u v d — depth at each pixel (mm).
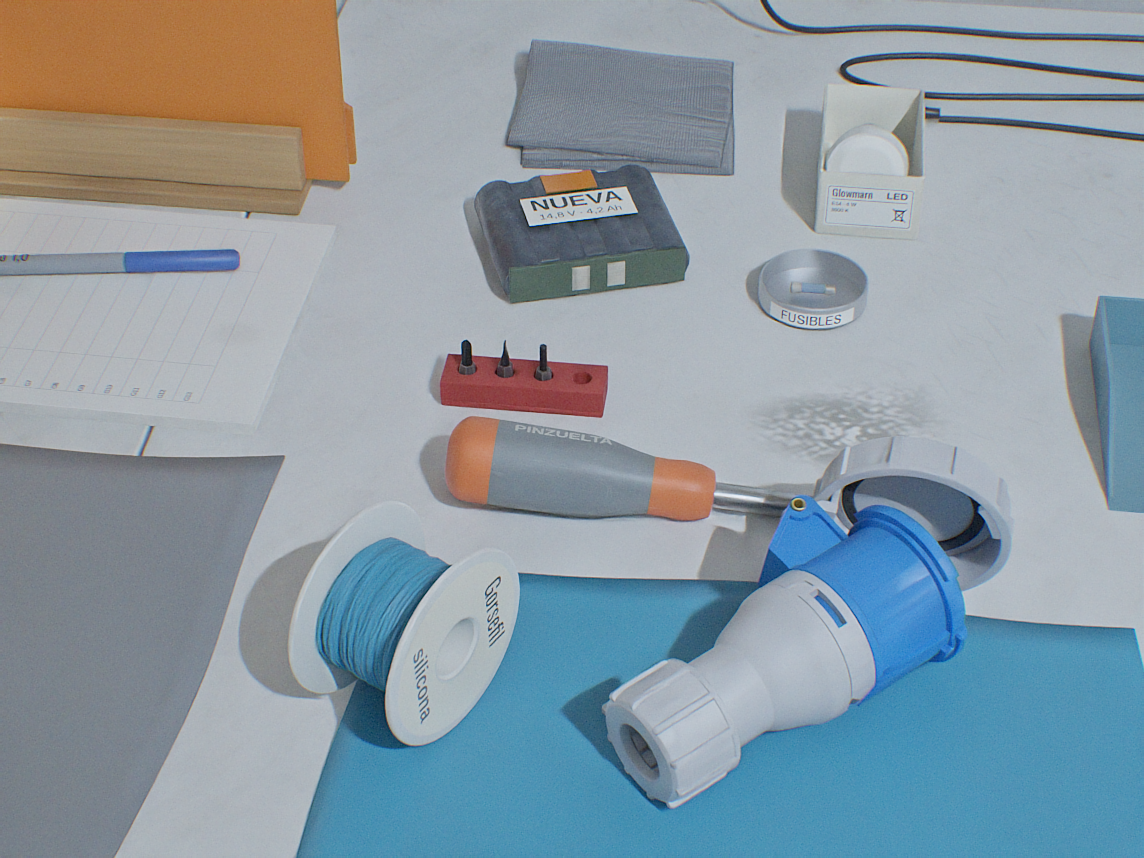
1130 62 1077
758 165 998
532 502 783
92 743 703
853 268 913
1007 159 1002
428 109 1039
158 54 939
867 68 1072
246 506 799
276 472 815
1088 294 914
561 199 932
